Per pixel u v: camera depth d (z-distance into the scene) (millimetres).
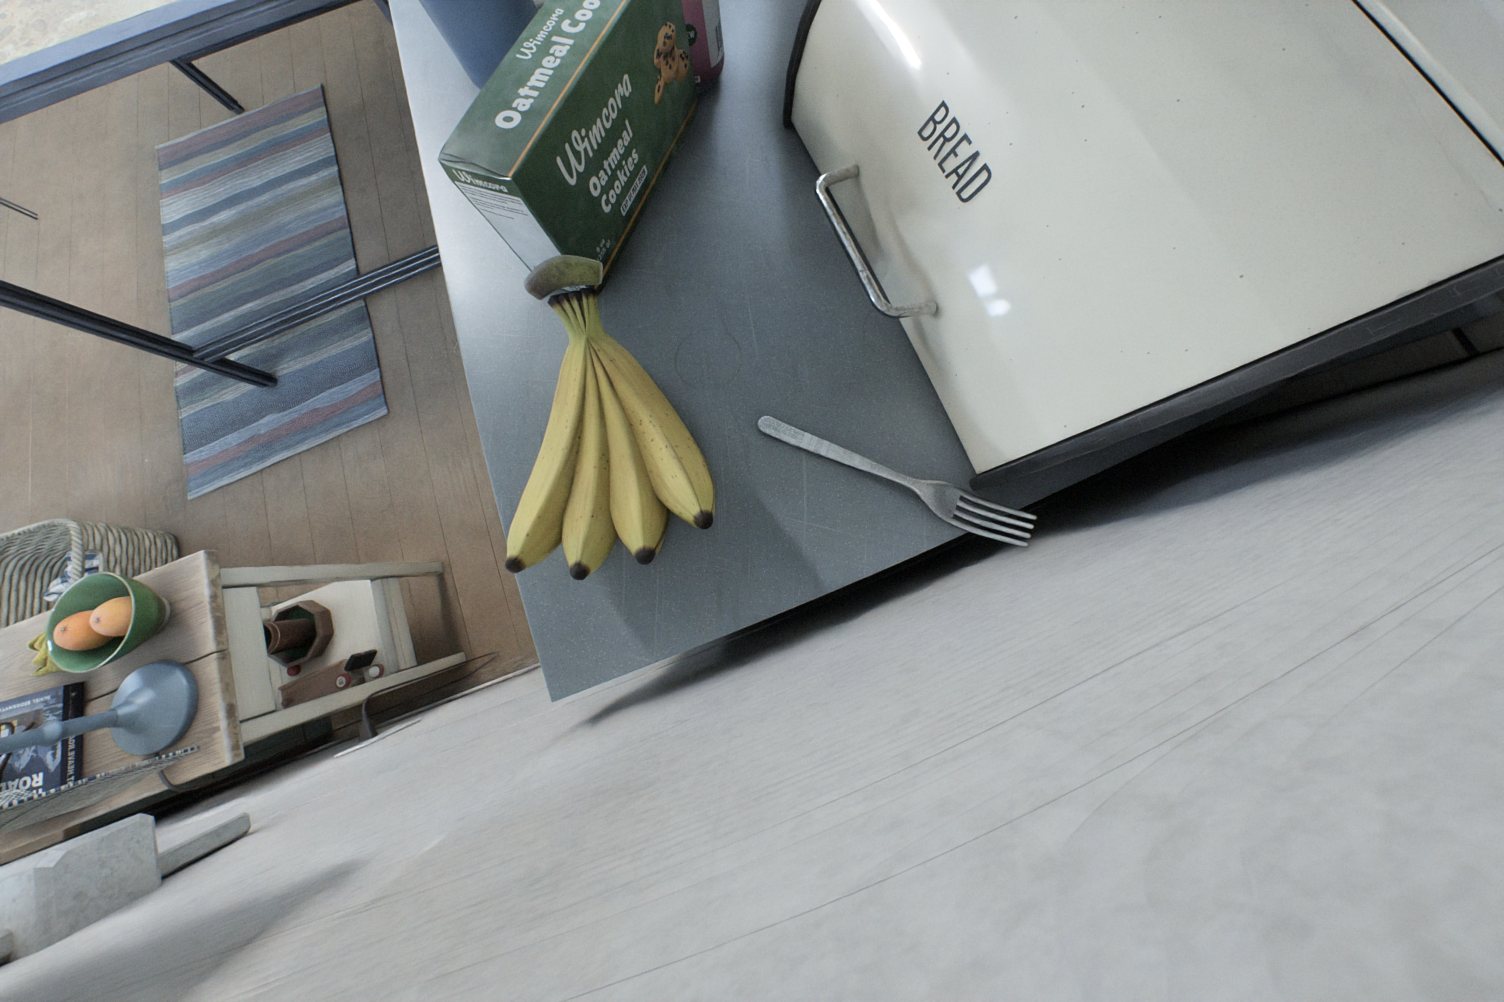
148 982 119
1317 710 61
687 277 313
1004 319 217
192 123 1496
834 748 116
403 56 364
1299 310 143
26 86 557
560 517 234
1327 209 139
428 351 1290
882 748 107
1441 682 56
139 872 234
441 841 151
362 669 910
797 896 70
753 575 270
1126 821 58
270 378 1249
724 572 270
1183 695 78
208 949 127
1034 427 218
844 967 54
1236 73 150
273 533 1169
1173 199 161
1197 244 158
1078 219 182
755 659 269
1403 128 135
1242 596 101
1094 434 191
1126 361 178
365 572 913
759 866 81
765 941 63
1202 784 59
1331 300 139
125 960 142
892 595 295
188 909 179
